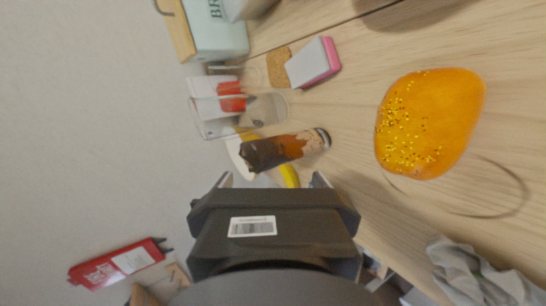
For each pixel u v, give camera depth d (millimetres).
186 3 347
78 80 487
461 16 148
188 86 557
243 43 425
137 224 714
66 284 673
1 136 460
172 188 726
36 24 421
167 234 795
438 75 150
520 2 124
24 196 524
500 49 139
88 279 671
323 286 59
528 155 147
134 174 641
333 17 238
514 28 130
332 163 354
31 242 574
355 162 304
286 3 294
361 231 362
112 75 515
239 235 97
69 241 623
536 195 152
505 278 182
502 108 149
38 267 609
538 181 148
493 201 177
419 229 254
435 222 232
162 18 520
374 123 248
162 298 922
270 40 365
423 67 181
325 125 329
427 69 163
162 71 567
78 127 523
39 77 453
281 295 54
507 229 176
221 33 395
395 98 175
